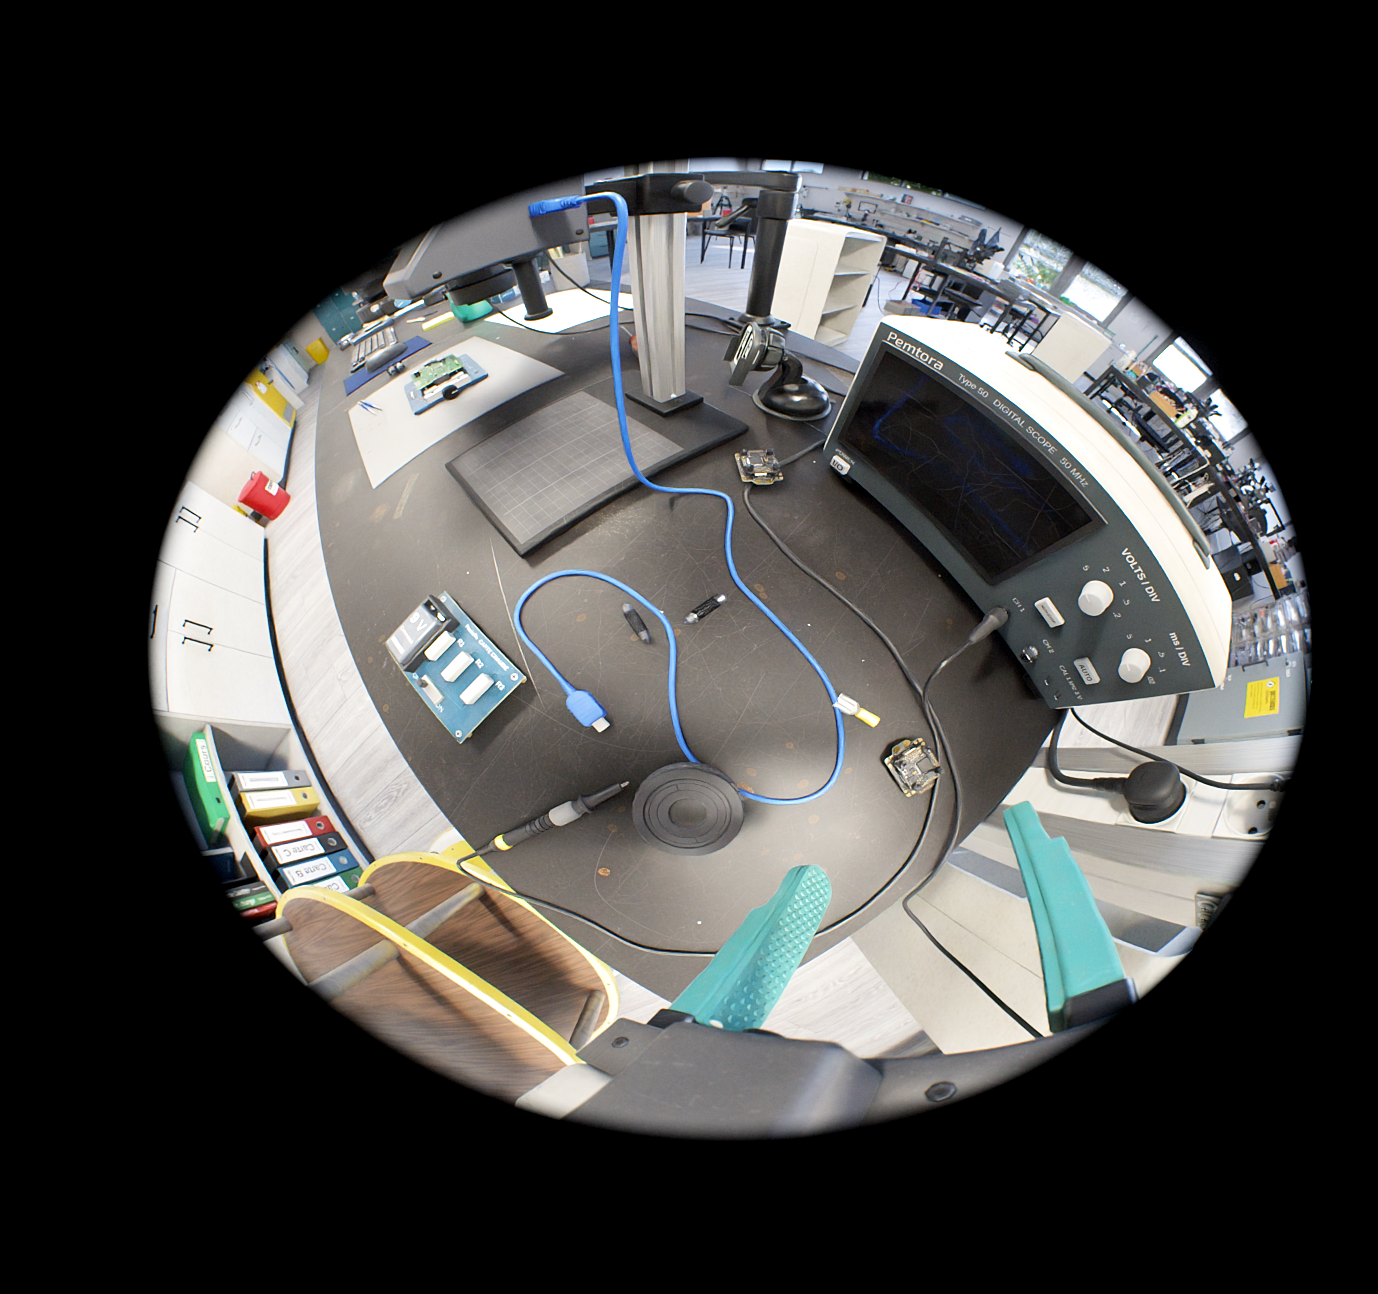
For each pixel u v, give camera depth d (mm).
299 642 876
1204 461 749
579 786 207
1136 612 125
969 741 231
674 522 256
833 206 1882
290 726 718
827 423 299
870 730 229
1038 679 221
